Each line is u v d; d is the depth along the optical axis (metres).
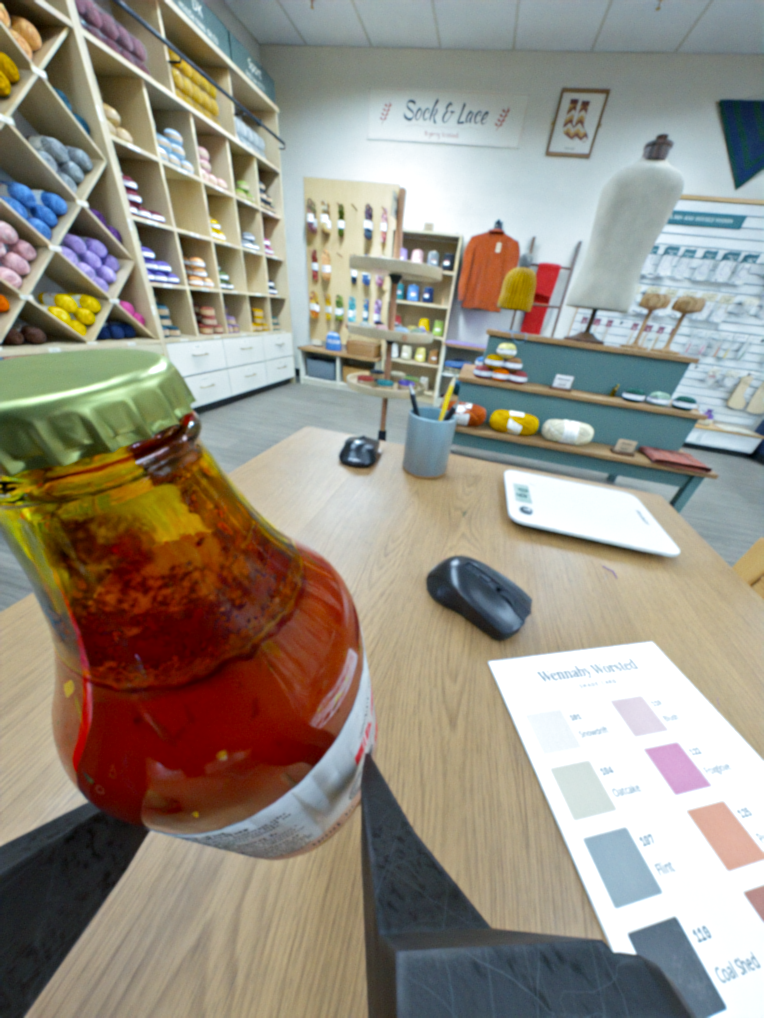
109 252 1.972
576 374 1.798
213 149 2.478
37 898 0.062
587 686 0.254
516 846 0.174
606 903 0.159
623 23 2.256
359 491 0.474
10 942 0.058
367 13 2.444
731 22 2.157
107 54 1.668
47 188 1.656
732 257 2.835
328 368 3.951
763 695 0.267
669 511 0.534
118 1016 0.123
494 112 2.781
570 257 3.155
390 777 0.193
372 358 3.731
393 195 1.596
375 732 0.119
